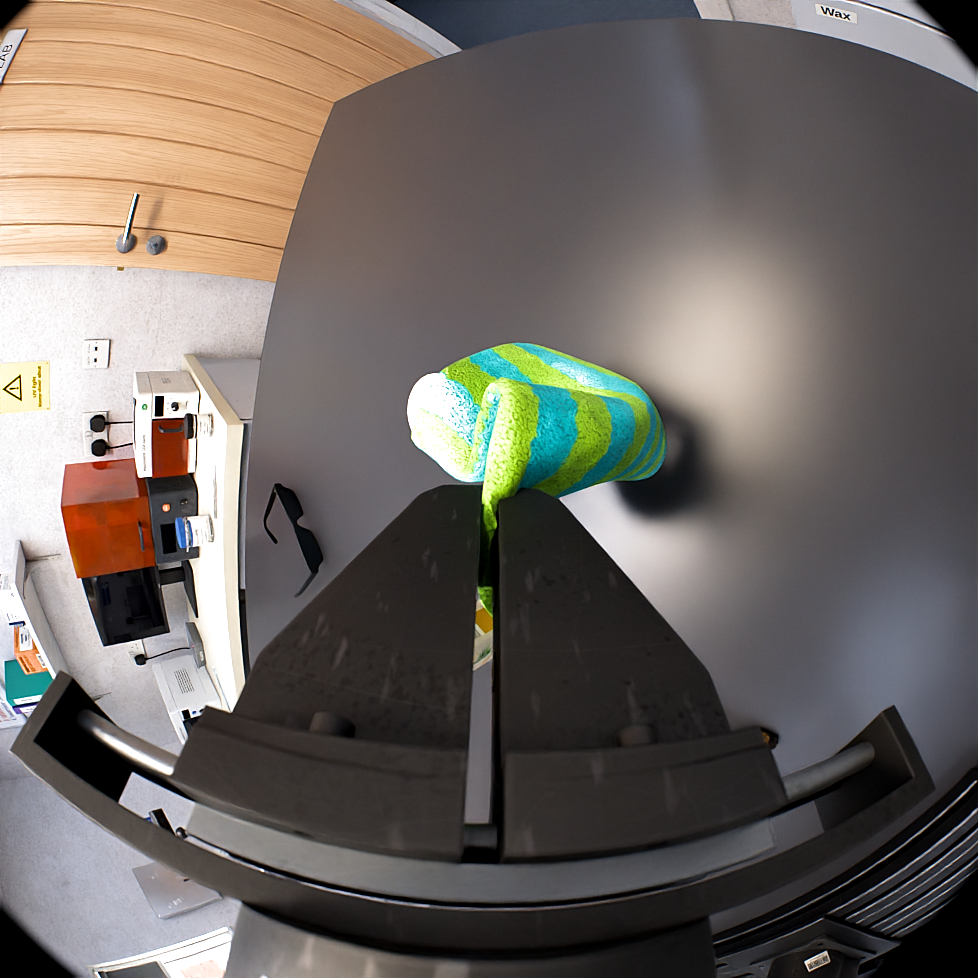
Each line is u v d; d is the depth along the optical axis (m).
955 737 0.085
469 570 0.077
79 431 0.851
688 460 0.220
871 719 0.135
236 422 0.719
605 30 0.193
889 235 0.117
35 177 0.370
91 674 1.086
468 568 0.077
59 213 0.473
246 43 0.535
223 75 0.562
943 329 0.106
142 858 0.862
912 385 0.126
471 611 0.067
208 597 1.005
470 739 0.361
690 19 0.147
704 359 0.208
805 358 0.168
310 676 0.053
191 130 0.606
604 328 0.247
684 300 0.210
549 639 0.062
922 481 0.126
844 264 0.142
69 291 0.667
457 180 0.312
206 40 0.461
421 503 0.097
